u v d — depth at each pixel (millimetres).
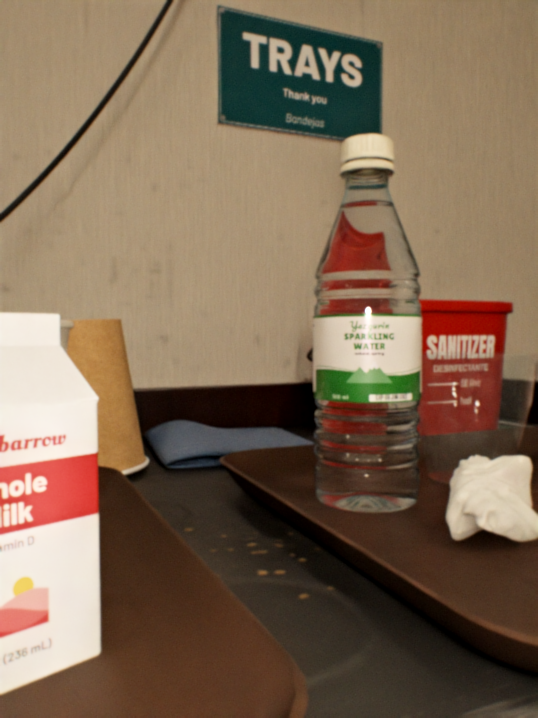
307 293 721
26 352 193
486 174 825
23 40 589
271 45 690
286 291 710
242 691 157
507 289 846
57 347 203
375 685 177
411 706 166
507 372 851
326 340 341
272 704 143
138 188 638
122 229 633
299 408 688
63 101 605
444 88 792
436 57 785
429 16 779
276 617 220
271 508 337
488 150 825
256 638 165
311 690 174
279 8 695
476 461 292
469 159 812
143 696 165
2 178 585
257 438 562
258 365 699
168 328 655
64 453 178
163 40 643
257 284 695
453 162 802
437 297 798
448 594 229
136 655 186
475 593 230
